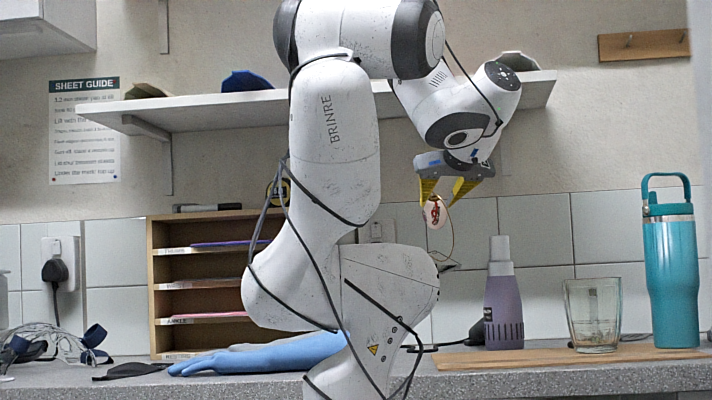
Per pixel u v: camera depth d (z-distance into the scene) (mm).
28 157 2175
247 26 2135
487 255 2032
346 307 1203
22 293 2150
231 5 2143
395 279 1203
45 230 2154
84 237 2143
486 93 1517
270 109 1904
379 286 1200
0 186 2178
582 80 2037
